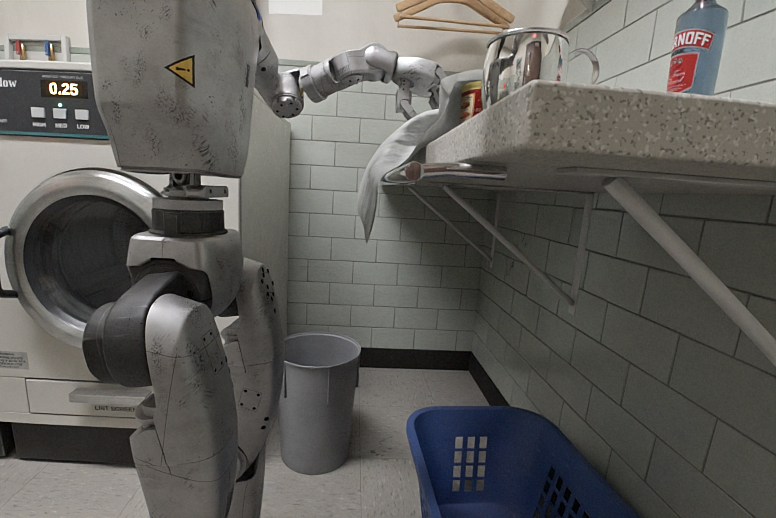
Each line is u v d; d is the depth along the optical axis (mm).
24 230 885
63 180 867
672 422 676
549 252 1148
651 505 710
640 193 785
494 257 1598
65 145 890
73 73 857
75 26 1501
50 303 934
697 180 307
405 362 1834
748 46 565
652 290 740
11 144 884
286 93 717
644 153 218
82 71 861
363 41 1562
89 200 894
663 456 690
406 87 707
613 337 845
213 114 417
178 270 448
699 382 627
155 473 392
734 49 588
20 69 856
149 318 369
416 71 682
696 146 218
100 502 963
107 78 378
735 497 551
